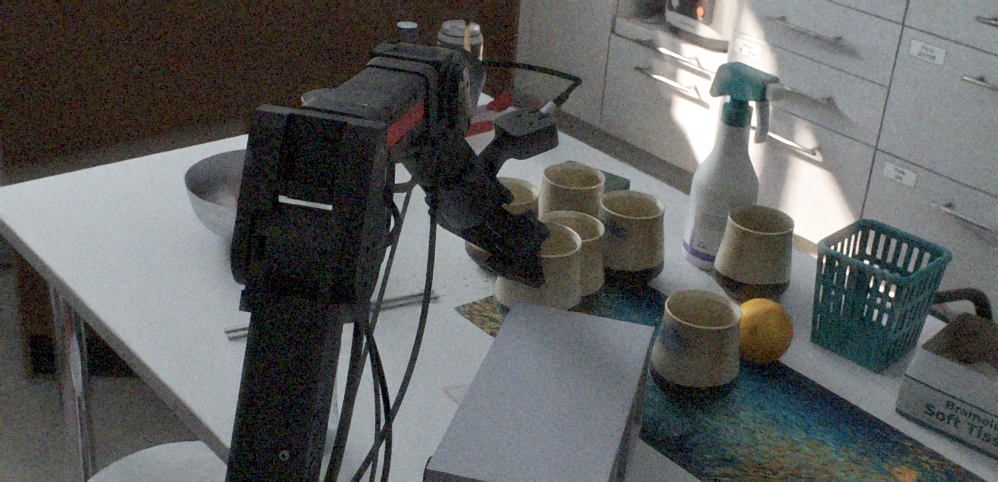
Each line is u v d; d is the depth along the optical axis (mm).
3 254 2813
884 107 2739
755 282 1372
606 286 1408
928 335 1365
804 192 2961
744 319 1252
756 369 1276
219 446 1115
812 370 1284
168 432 2340
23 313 2394
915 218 2745
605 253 1384
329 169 822
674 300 1215
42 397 2409
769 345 1244
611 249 1378
